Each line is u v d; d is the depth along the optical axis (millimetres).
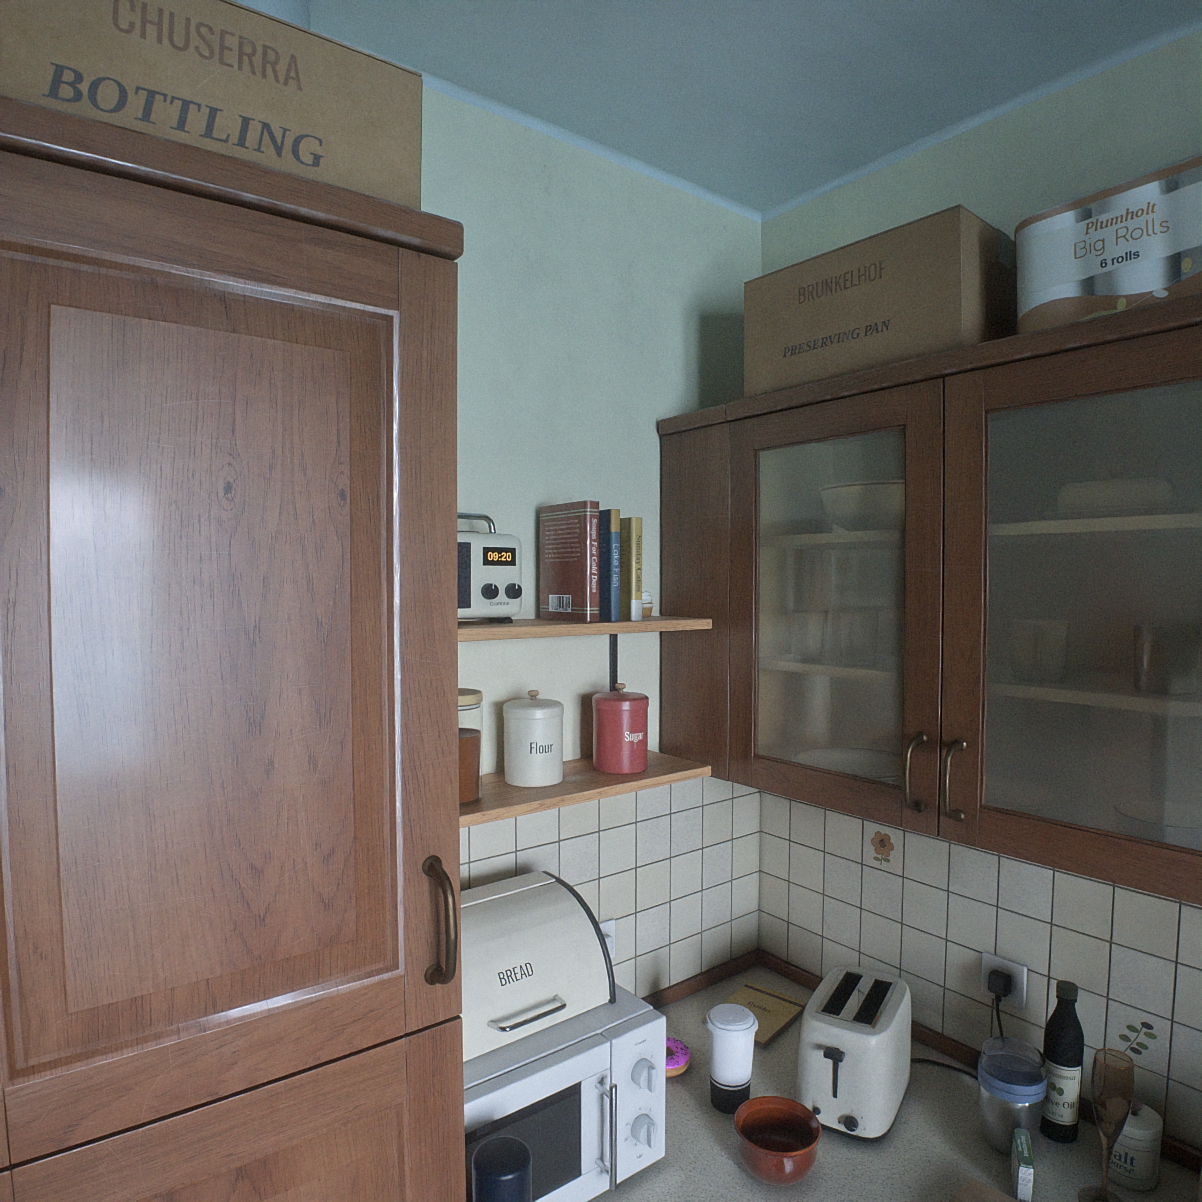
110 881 587
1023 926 1398
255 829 654
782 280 1435
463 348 1416
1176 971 1202
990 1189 1128
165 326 603
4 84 556
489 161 1439
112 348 581
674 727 1678
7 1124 543
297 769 675
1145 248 982
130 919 596
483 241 1436
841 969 1499
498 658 1476
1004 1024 1424
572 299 1561
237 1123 645
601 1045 1143
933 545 1198
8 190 535
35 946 560
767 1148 1250
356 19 1200
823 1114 1297
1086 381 1015
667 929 1725
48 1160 559
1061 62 1283
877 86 1372
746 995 1733
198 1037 626
